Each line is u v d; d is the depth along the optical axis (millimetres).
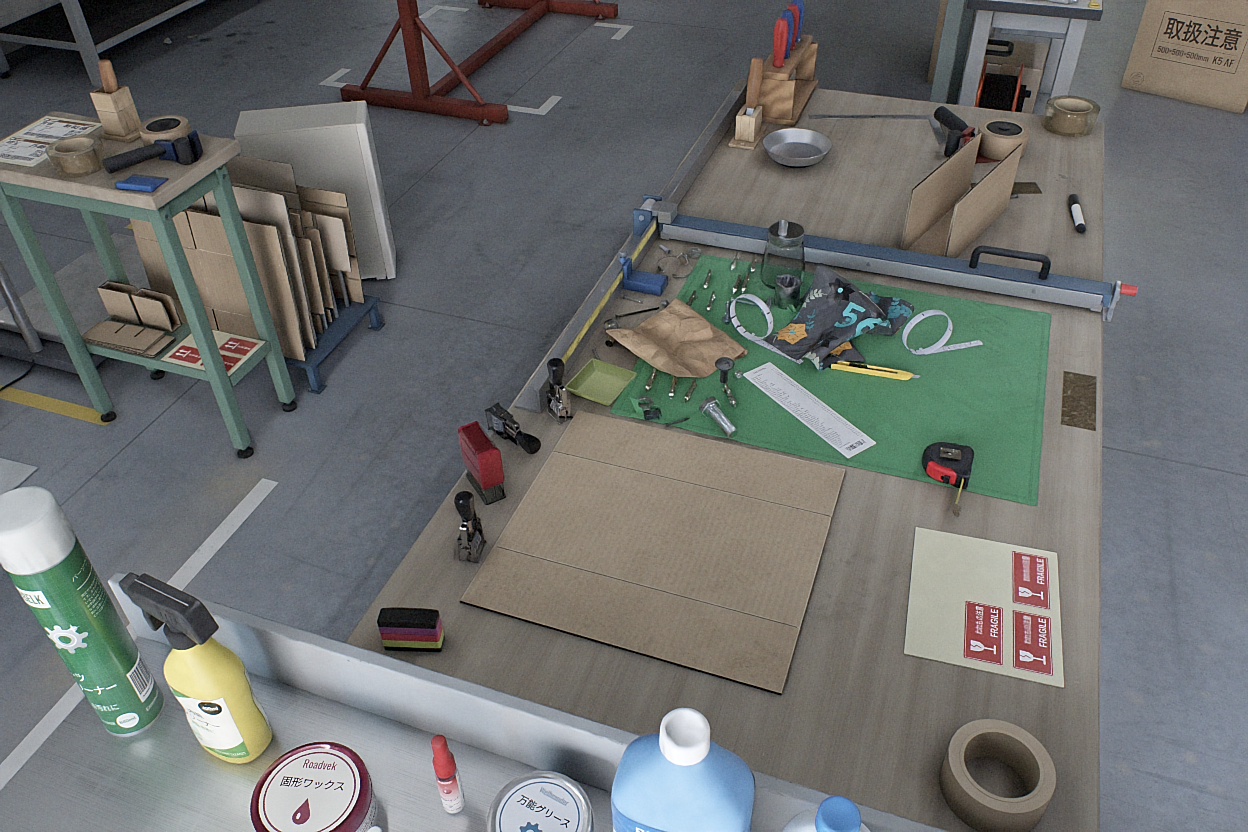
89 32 4500
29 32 4703
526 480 1459
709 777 781
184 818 1019
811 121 2376
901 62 4728
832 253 1859
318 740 1084
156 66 4888
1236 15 4048
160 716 1111
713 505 1405
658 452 1492
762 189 2122
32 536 900
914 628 1240
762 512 1393
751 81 2250
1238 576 2316
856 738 1128
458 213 3704
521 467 1480
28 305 3111
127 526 2513
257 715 1047
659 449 1497
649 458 1482
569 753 1008
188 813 1023
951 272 1799
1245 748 1983
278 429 2787
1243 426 2712
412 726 1092
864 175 2161
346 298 3047
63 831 1011
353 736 1087
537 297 3265
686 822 787
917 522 1379
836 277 1703
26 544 901
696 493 1424
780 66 2315
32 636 2257
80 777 1056
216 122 4369
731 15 5270
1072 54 3042
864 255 1848
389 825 1009
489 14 5361
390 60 4884
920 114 2393
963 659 1204
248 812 1022
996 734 1077
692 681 1190
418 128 4279
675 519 1386
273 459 2692
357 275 3028
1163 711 2050
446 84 4518
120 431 2794
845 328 1640
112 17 4841
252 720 1040
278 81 4710
